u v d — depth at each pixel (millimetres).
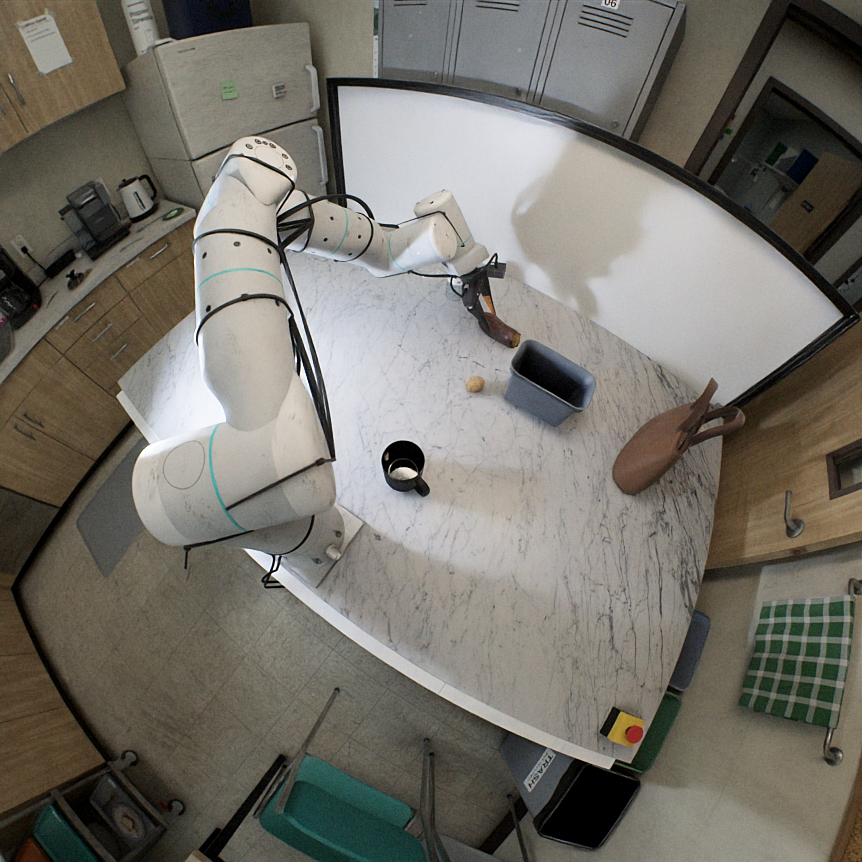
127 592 1127
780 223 1445
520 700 514
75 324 894
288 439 256
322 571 587
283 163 300
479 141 713
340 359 832
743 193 2645
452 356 869
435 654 550
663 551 674
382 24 523
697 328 773
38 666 710
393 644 552
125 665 960
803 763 235
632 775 591
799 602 492
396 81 617
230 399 257
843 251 898
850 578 401
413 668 536
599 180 635
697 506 736
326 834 360
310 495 266
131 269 1019
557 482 734
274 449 252
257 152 269
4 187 454
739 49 289
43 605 952
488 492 709
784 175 1263
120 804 494
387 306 936
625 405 860
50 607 962
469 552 647
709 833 282
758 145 2330
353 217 492
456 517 678
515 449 762
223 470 240
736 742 430
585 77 467
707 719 569
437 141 769
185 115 677
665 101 555
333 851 514
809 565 559
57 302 799
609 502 722
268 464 248
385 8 472
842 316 416
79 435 1141
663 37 292
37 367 796
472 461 738
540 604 607
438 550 644
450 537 658
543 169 695
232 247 257
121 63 522
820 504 517
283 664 1128
